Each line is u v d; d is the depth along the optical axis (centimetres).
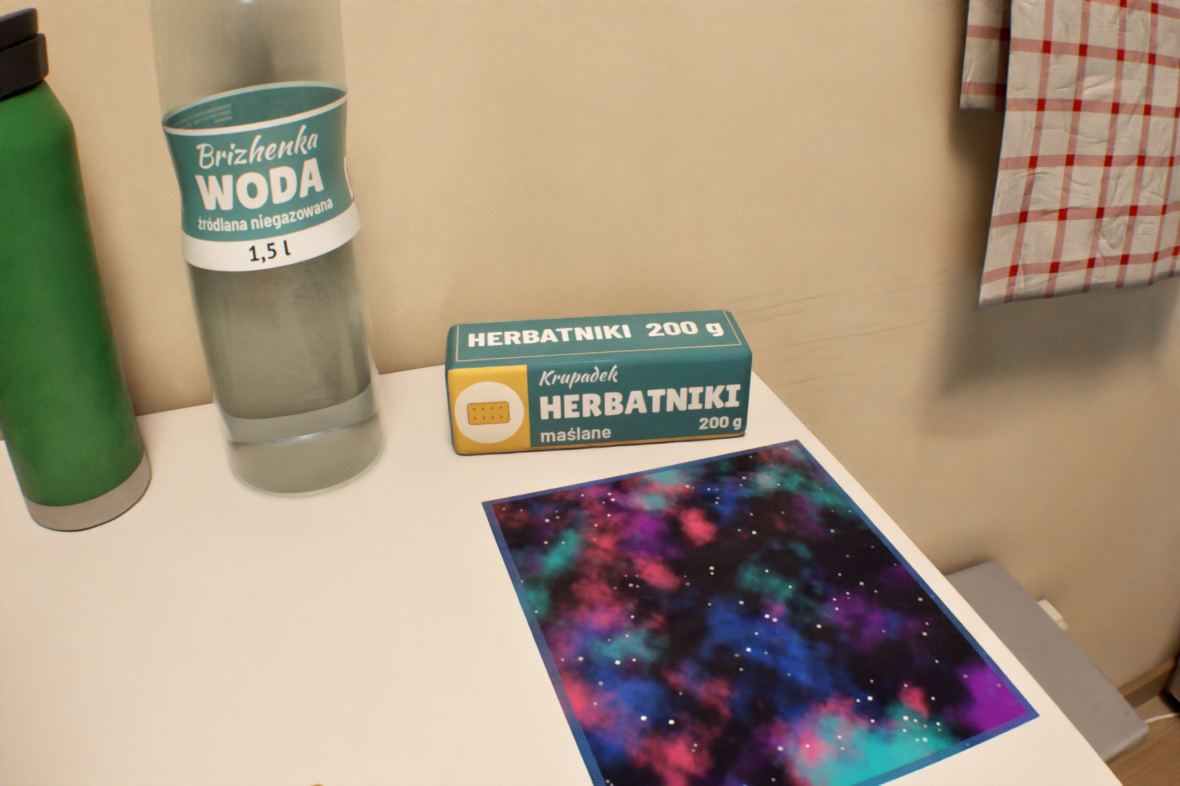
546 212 57.7
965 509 83.4
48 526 44.7
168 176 49.5
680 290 63.2
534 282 59.7
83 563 42.8
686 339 50.4
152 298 52.4
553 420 50.2
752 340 66.9
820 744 33.6
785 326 67.2
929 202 66.0
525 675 37.4
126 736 33.5
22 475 43.4
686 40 55.0
